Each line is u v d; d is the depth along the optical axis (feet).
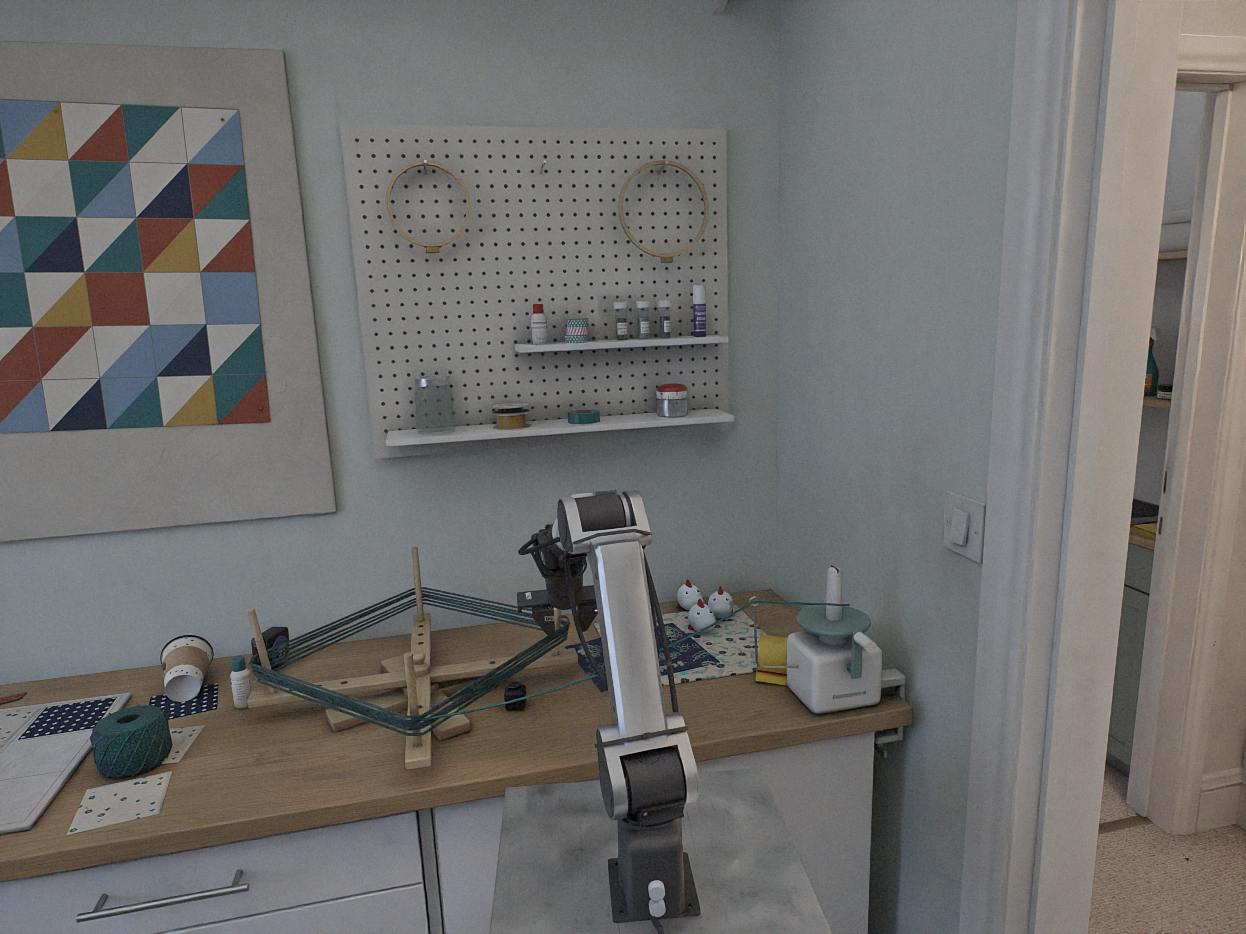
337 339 4.860
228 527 4.928
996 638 3.466
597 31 4.859
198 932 3.545
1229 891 6.691
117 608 4.871
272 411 4.809
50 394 4.511
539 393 5.153
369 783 3.607
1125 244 3.083
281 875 3.583
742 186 5.260
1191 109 8.099
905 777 4.388
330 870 3.634
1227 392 6.520
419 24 4.625
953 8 3.481
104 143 4.333
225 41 4.417
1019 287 3.153
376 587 5.218
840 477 4.825
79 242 4.397
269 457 4.857
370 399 4.914
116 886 3.419
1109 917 6.463
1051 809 3.525
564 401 5.202
